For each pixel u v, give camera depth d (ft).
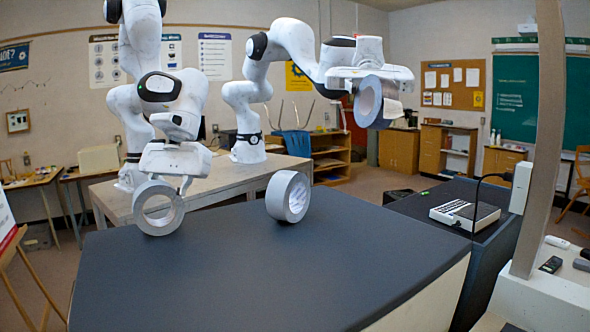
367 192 12.872
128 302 1.242
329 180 13.902
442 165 14.180
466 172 13.398
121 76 9.215
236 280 1.509
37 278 3.781
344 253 1.776
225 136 10.257
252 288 1.440
